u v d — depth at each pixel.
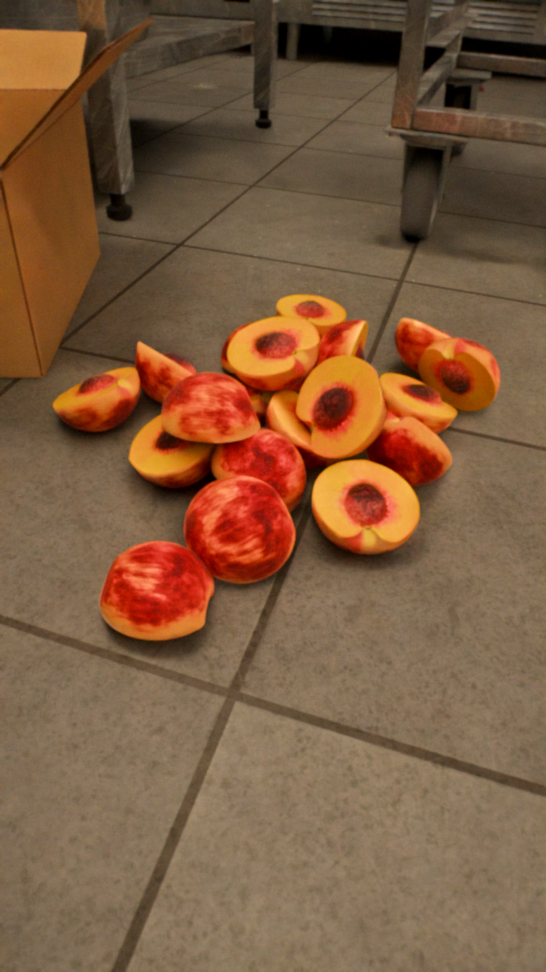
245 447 0.430
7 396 0.562
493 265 0.839
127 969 0.252
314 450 0.453
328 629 0.385
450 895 0.277
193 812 0.301
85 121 1.409
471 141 1.398
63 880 0.276
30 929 0.261
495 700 0.352
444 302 0.744
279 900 0.273
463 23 0.937
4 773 0.311
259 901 0.273
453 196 1.070
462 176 1.170
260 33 1.281
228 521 0.382
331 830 0.297
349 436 0.436
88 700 0.343
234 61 2.224
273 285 0.762
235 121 1.455
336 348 0.539
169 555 0.368
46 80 0.700
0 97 0.698
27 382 0.581
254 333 0.504
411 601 0.403
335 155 1.248
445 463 0.452
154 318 0.685
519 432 0.549
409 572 0.422
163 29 1.119
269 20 1.262
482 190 1.106
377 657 0.371
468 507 0.473
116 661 0.362
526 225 0.971
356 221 0.950
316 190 1.063
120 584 0.357
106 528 0.443
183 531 0.443
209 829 0.295
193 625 0.359
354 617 0.392
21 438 0.517
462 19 1.003
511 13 1.995
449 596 0.408
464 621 0.393
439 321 0.706
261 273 0.788
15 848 0.285
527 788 0.315
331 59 2.364
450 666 0.368
